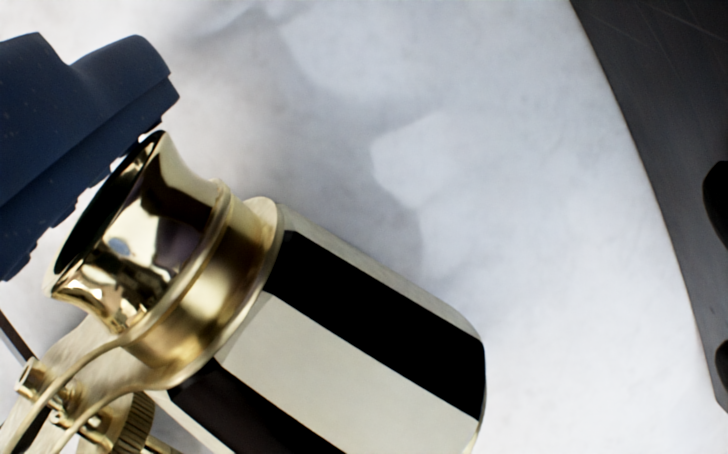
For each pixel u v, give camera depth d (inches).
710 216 2.82
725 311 3.52
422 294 3.03
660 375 4.47
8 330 4.08
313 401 2.37
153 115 2.37
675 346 4.39
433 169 3.85
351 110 3.70
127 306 2.22
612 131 3.82
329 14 3.51
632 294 4.21
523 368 4.34
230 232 2.39
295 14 3.50
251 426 2.37
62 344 2.94
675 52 2.55
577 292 4.17
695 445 4.78
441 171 3.85
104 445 2.94
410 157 3.81
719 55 2.17
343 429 2.43
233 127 3.69
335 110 3.70
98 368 3.02
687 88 2.63
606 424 4.58
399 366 2.55
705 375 4.52
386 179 3.85
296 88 3.64
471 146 3.81
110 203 2.76
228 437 2.42
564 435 4.58
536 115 3.77
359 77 3.64
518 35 3.60
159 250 2.20
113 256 2.10
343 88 3.66
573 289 4.16
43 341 4.08
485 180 3.88
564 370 4.37
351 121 3.73
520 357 4.31
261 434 2.39
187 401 2.34
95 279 2.12
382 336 2.56
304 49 3.57
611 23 3.08
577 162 3.88
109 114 1.97
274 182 3.82
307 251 2.51
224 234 2.36
